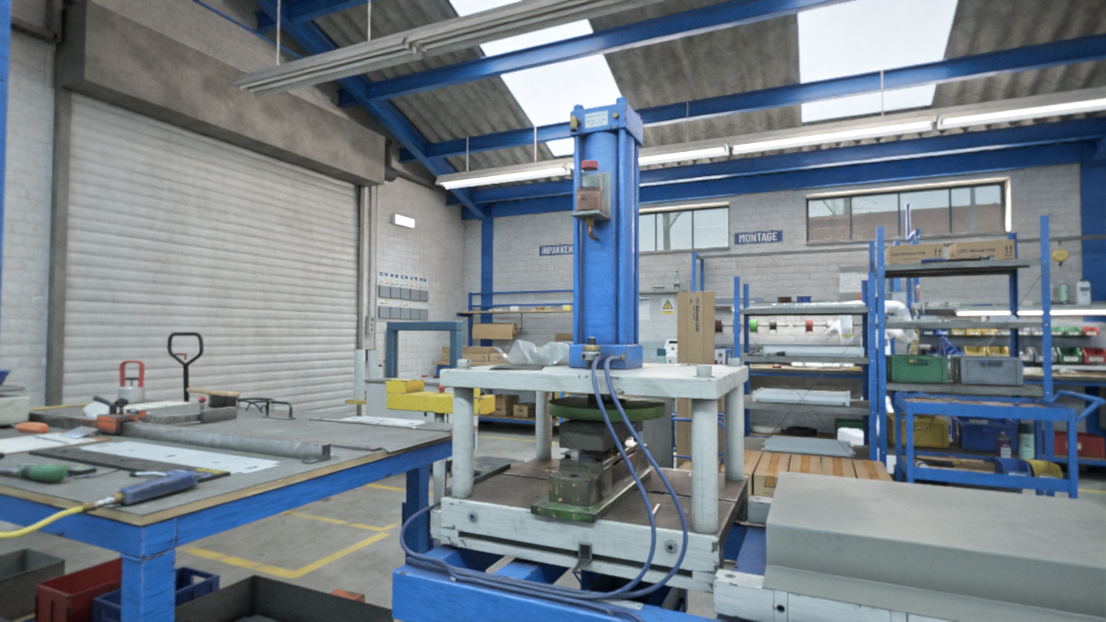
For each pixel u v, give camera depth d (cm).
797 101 500.1
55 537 341.0
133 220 413.6
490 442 648.8
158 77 400.1
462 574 99.4
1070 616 74.3
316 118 526.8
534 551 104.5
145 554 84.1
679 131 596.1
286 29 496.1
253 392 497.9
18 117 356.6
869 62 487.8
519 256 770.0
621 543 97.7
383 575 289.3
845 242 606.4
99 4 397.7
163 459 119.2
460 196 732.6
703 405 94.3
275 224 523.1
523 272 767.1
